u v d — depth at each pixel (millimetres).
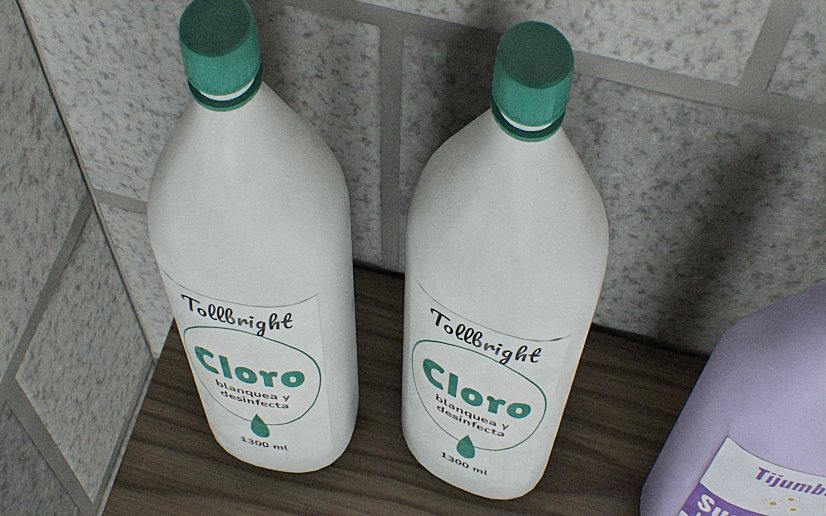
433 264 396
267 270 390
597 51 438
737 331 404
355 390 533
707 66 427
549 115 338
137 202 647
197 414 563
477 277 386
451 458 512
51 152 587
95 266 677
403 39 466
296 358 441
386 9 457
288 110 388
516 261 376
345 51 482
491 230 374
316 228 392
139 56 531
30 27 542
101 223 683
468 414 467
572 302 386
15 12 522
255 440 512
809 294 374
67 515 694
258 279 393
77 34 532
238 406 485
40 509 649
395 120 513
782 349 375
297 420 488
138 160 608
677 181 486
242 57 338
